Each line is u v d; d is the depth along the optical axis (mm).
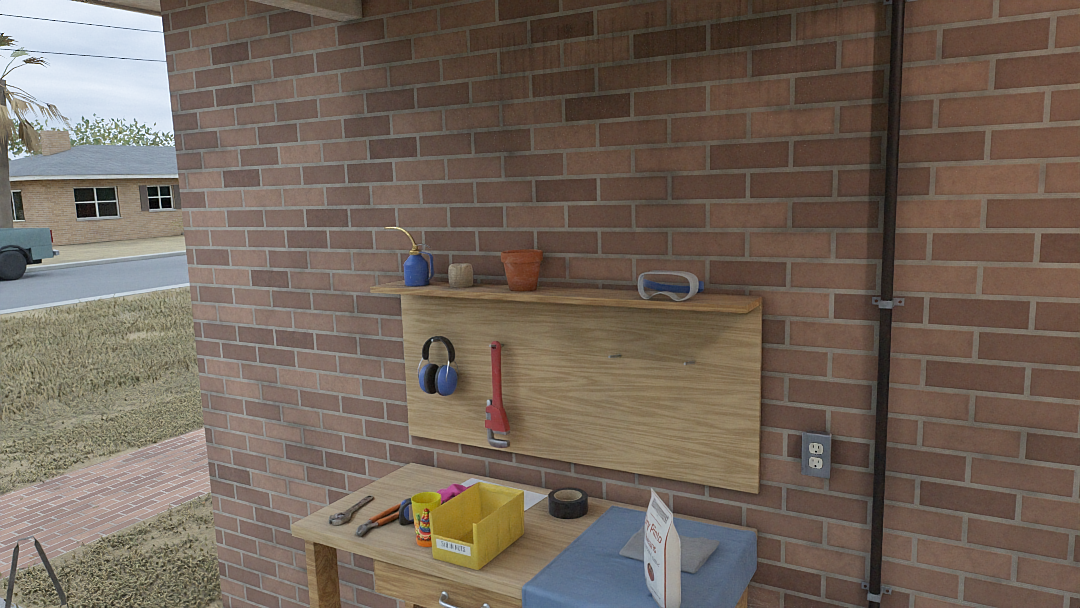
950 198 1781
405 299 2603
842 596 2047
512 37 2276
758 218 2004
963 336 1812
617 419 2274
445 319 2532
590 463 2343
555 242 2310
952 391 1841
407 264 2440
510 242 2388
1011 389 1780
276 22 2727
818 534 2053
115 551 3997
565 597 1794
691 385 2143
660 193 2125
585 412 2324
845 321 1937
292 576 3151
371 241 2666
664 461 2219
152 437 5822
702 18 1996
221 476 3280
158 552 3949
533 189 2320
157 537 4144
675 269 2137
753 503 2130
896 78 1752
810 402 2011
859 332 1924
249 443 3155
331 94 2653
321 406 2914
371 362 2753
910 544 1942
